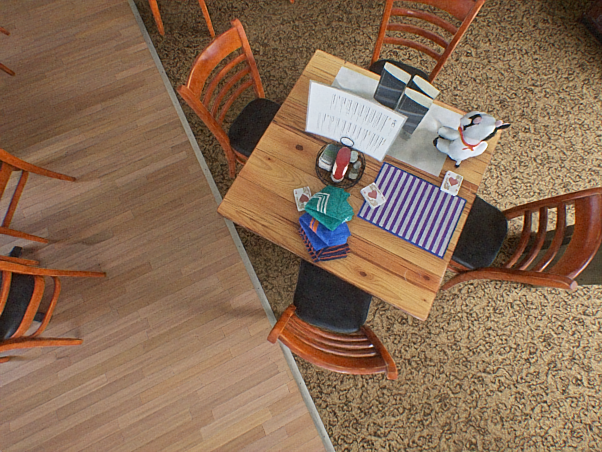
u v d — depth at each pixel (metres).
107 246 1.884
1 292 1.237
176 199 1.963
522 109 2.134
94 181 1.995
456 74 2.209
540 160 2.033
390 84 1.145
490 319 1.773
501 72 2.213
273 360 1.717
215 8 2.364
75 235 1.901
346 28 2.315
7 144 2.063
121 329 1.759
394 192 1.169
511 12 2.355
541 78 2.200
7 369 1.704
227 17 2.342
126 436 1.620
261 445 1.610
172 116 2.120
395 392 1.674
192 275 1.838
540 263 1.146
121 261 1.860
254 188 1.177
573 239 1.110
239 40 1.318
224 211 1.153
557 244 1.153
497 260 1.861
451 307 1.790
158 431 1.626
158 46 2.271
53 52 2.258
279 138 1.232
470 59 2.242
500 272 1.236
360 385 1.683
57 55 2.251
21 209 1.945
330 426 1.632
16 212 1.940
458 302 1.797
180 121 2.109
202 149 2.053
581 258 1.034
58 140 2.071
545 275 1.061
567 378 1.693
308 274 1.370
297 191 1.156
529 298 1.803
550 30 2.311
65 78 2.200
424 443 1.612
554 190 1.979
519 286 1.821
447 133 1.169
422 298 1.071
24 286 1.364
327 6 2.370
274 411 1.651
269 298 1.803
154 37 2.293
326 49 2.265
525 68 2.222
